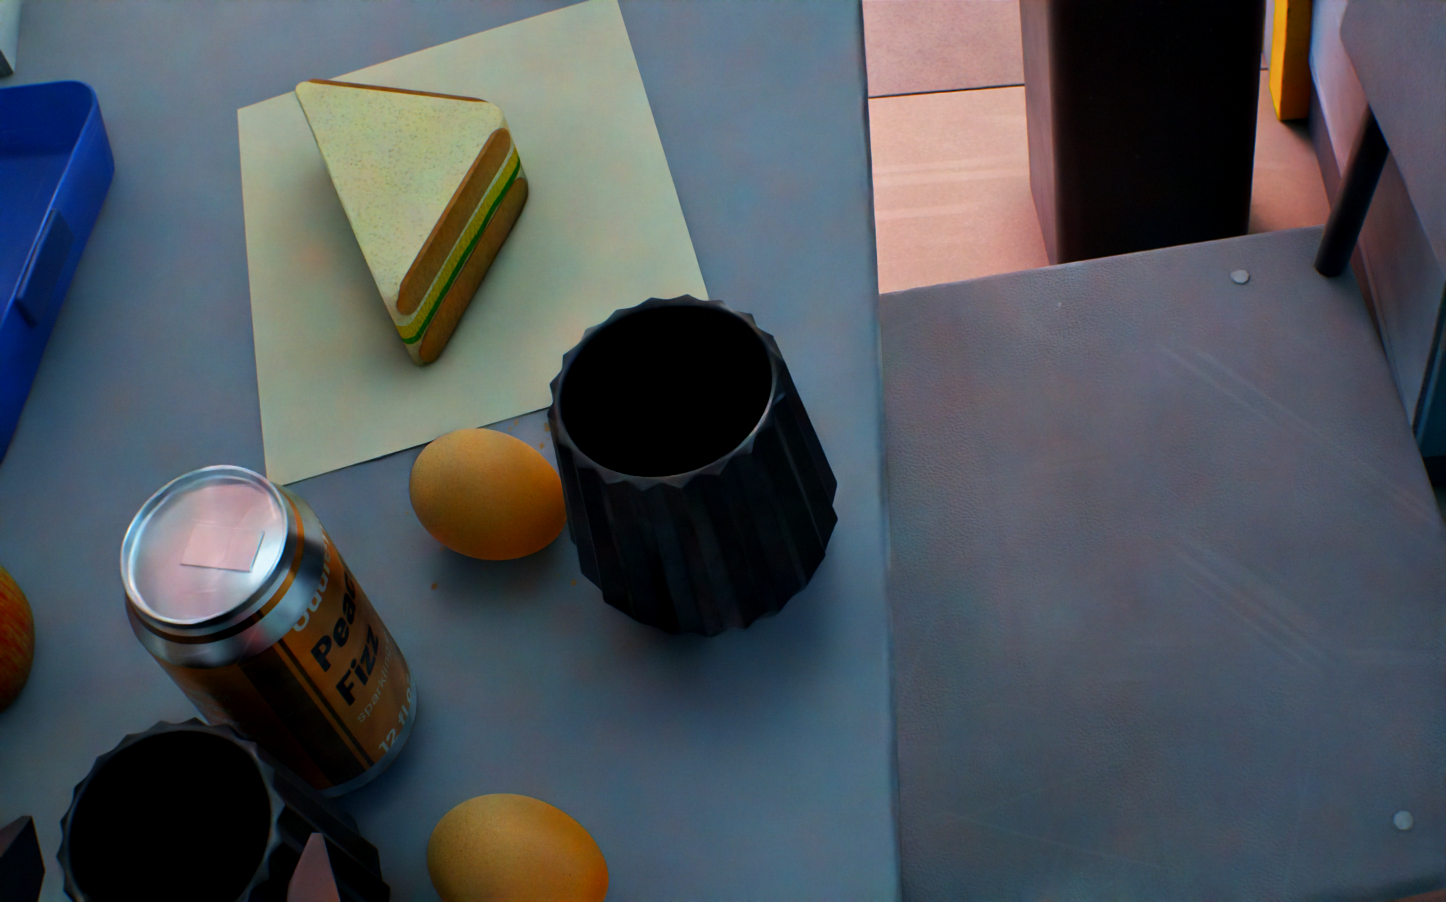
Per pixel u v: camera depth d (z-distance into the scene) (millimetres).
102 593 677
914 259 1650
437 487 626
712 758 600
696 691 614
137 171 806
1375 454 943
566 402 572
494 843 545
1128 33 1314
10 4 880
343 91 741
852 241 711
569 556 652
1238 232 1509
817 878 571
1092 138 1405
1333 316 997
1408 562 905
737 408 624
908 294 1052
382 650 583
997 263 1632
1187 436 969
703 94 770
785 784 591
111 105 836
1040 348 1016
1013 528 956
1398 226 1327
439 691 630
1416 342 1307
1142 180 1448
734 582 582
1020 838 861
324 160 723
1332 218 982
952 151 1716
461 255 711
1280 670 885
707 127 758
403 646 642
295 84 819
